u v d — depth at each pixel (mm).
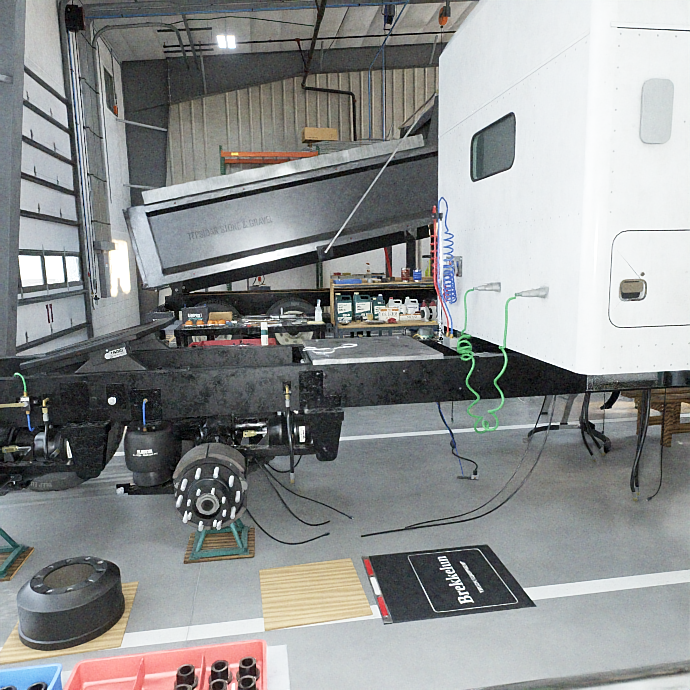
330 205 9378
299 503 3967
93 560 2801
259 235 9275
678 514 3687
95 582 2615
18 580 3068
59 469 3071
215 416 3594
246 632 2602
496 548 3304
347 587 2921
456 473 4458
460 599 2811
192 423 3633
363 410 6359
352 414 6205
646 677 1028
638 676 1036
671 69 2574
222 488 2776
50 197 8898
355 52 15115
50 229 8839
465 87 4111
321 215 9380
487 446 5076
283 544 3400
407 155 9348
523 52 3211
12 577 3091
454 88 4337
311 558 3234
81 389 3101
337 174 9266
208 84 14677
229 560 3230
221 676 1056
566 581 2957
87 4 10820
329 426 3254
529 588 2901
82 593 2554
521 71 3244
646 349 2770
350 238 9404
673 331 2778
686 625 2590
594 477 4324
